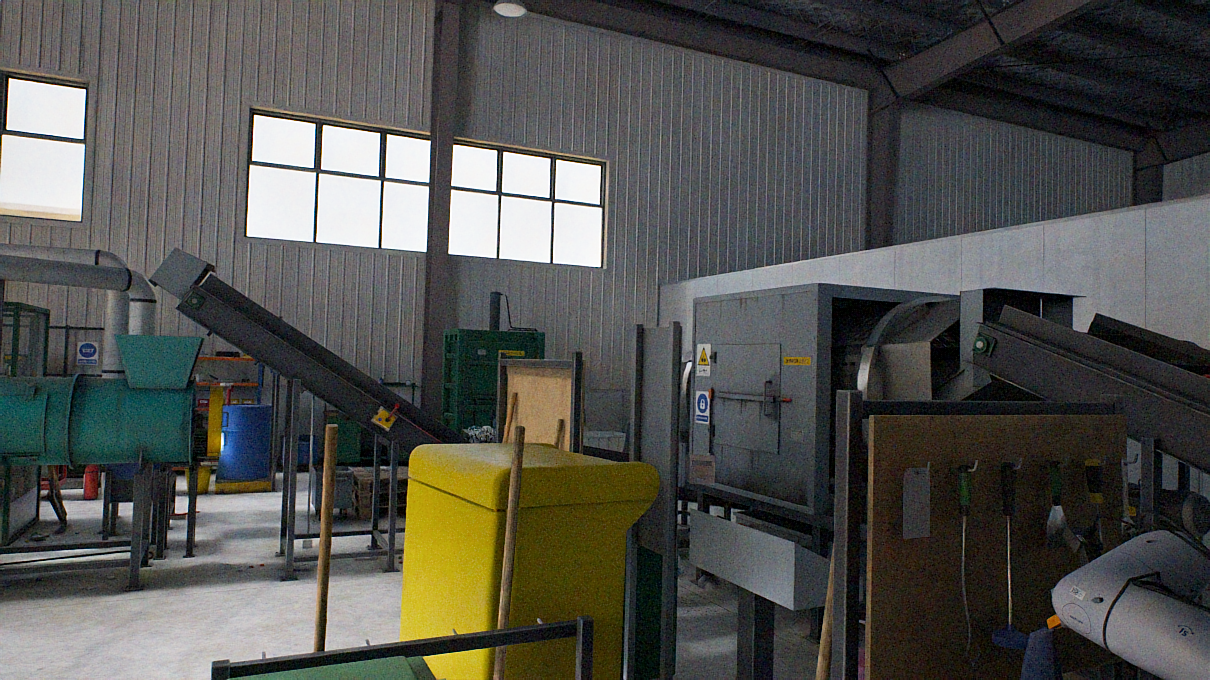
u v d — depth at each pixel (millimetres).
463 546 2713
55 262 6229
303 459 11171
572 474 2712
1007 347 3887
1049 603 1847
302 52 11976
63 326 10467
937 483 1696
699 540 3196
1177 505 3857
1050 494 1855
